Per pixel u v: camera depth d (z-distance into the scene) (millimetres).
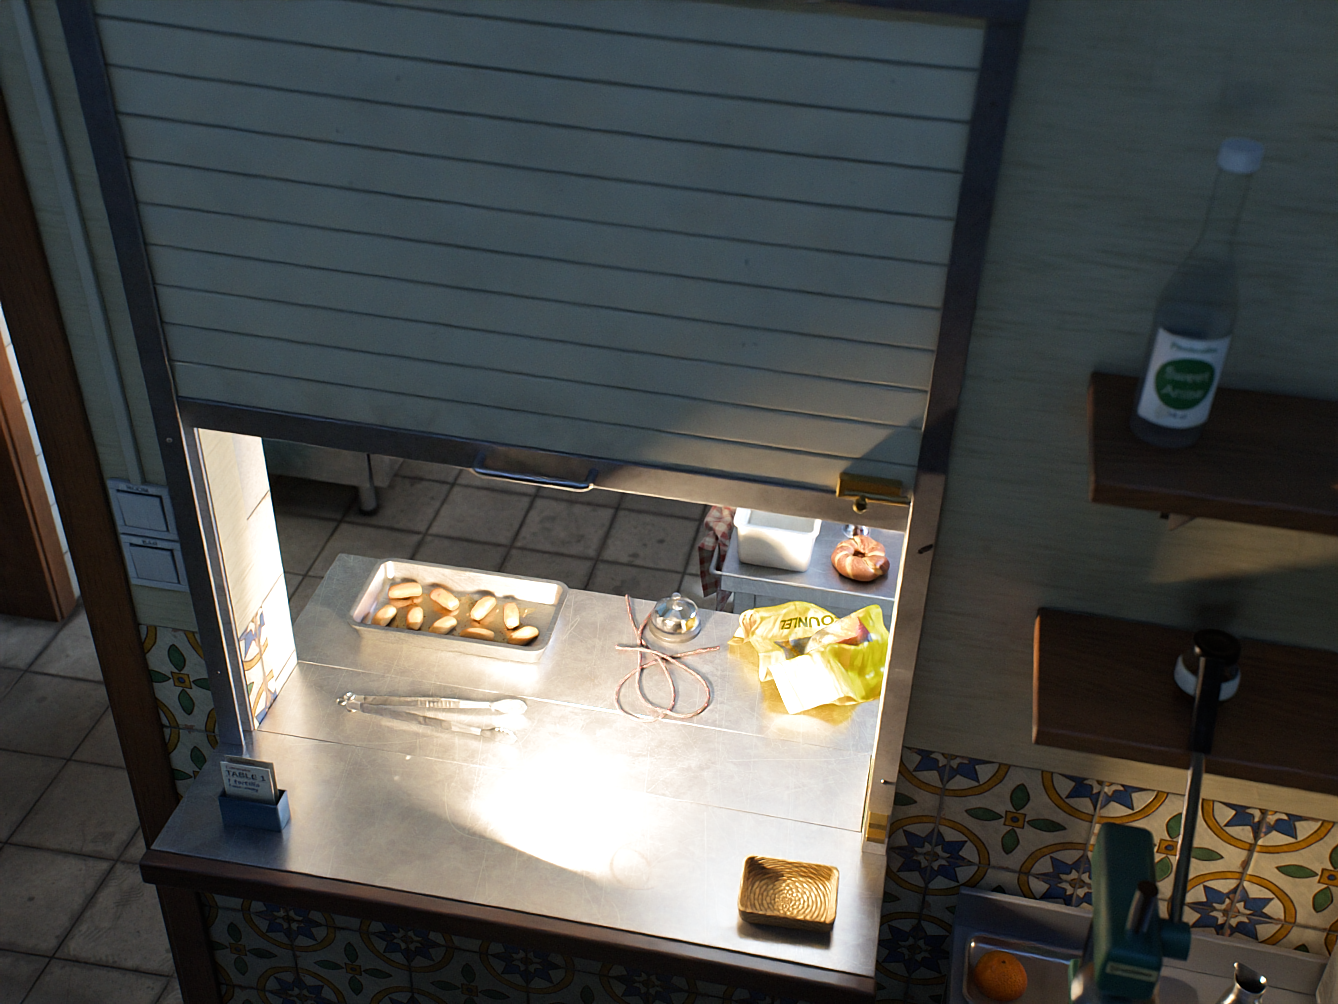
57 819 3448
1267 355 1610
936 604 1883
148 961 3160
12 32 1672
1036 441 1721
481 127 1599
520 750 2241
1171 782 1979
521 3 1515
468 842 2100
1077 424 1698
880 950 2281
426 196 1659
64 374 1917
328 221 1701
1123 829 1726
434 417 1830
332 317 1774
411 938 2482
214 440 1990
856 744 2278
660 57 1519
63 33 1660
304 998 2633
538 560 4241
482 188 1640
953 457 1754
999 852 2114
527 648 2358
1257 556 1755
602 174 1603
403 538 4296
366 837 2101
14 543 3825
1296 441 1553
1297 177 1498
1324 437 1561
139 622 2170
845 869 2088
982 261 1568
